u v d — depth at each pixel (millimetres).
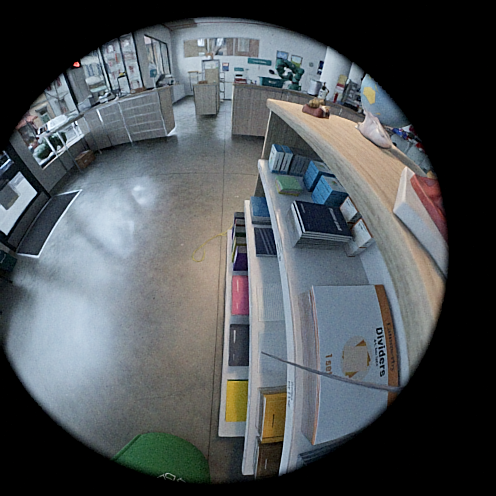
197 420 593
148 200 1504
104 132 2089
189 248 1187
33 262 1134
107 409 576
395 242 85
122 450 329
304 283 324
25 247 1251
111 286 1025
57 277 1051
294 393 207
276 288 575
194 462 363
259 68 5033
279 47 3775
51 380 596
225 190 1547
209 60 2854
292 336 269
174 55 4521
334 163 162
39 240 1294
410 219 76
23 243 1287
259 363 438
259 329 503
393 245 87
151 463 277
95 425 493
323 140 176
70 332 820
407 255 72
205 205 1432
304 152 488
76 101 1654
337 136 194
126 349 803
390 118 179
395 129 1389
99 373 700
